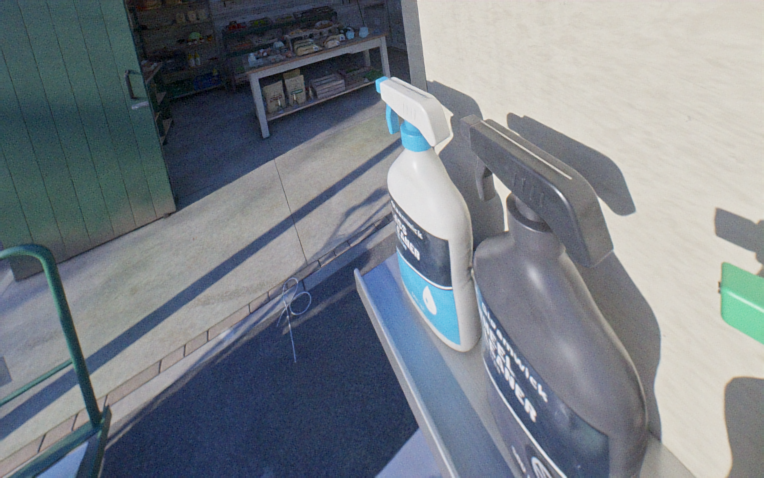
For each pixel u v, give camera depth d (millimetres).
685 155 170
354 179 2209
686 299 183
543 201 160
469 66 315
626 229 206
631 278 209
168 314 1452
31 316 1540
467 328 268
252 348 1269
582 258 144
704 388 183
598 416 145
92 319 1480
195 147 3015
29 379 1271
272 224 1905
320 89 3342
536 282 171
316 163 2467
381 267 364
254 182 2341
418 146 279
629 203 201
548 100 241
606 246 147
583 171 226
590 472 153
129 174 1986
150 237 1944
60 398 1193
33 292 1673
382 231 1744
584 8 204
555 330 162
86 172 1876
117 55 1925
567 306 163
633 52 183
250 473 943
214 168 2606
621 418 142
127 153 1976
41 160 1771
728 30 147
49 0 1756
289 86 3245
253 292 1497
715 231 165
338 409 1054
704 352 180
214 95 4468
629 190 200
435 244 262
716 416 180
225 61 5013
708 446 187
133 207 2006
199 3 4781
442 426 233
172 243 1870
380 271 359
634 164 194
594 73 206
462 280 267
